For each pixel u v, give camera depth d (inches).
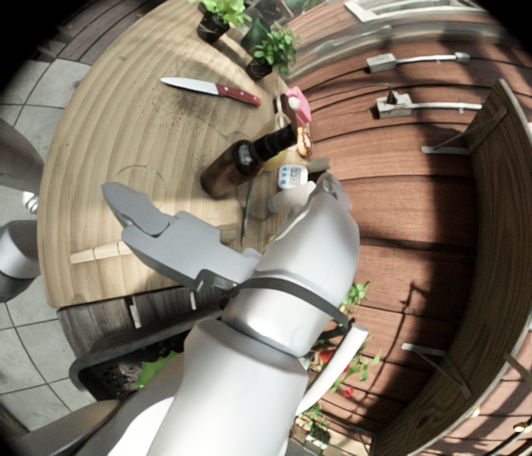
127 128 2.06
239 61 3.99
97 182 1.98
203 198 6.01
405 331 12.10
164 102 2.63
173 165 4.29
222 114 5.24
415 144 8.41
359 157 13.24
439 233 9.08
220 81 4.03
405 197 10.95
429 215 9.54
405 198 10.97
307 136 12.51
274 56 3.51
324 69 10.91
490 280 4.27
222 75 3.87
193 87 3.06
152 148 3.26
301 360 16.49
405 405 10.49
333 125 14.04
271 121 4.08
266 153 3.61
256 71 4.77
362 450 12.96
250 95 5.81
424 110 5.81
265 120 8.18
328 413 19.61
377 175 12.45
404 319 12.25
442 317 9.32
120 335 2.95
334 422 18.95
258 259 2.37
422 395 8.54
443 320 9.09
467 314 6.60
